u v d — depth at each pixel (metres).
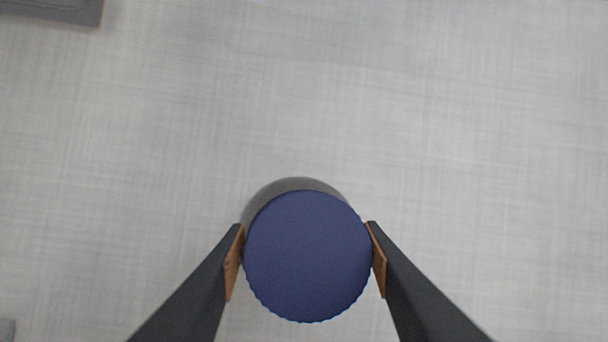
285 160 0.279
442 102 0.292
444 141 0.289
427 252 0.280
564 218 0.290
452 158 0.288
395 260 0.118
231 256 0.127
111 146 0.270
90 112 0.272
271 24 0.288
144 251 0.265
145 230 0.266
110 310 0.259
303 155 0.280
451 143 0.290
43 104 0.270
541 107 0.298
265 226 0.132
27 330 0.254
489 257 0.283
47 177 0.265
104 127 0.271
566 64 0.303
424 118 0.290
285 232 0.133
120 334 0.258
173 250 0.266
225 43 0.284
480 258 0.282
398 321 0.105
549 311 0.282
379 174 0.283
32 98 0.270
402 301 0.100
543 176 0.292
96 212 0.265
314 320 0.130
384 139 0.286
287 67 0.286
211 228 0.270
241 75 0.283
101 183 0.267
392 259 0.118
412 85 0.292
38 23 0.275
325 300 0.131
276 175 0.277
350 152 0.283
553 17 0.307
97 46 0.277
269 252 0.132
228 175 0.275
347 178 0.281
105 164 0.269
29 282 0.257
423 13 0.298
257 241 0.132
